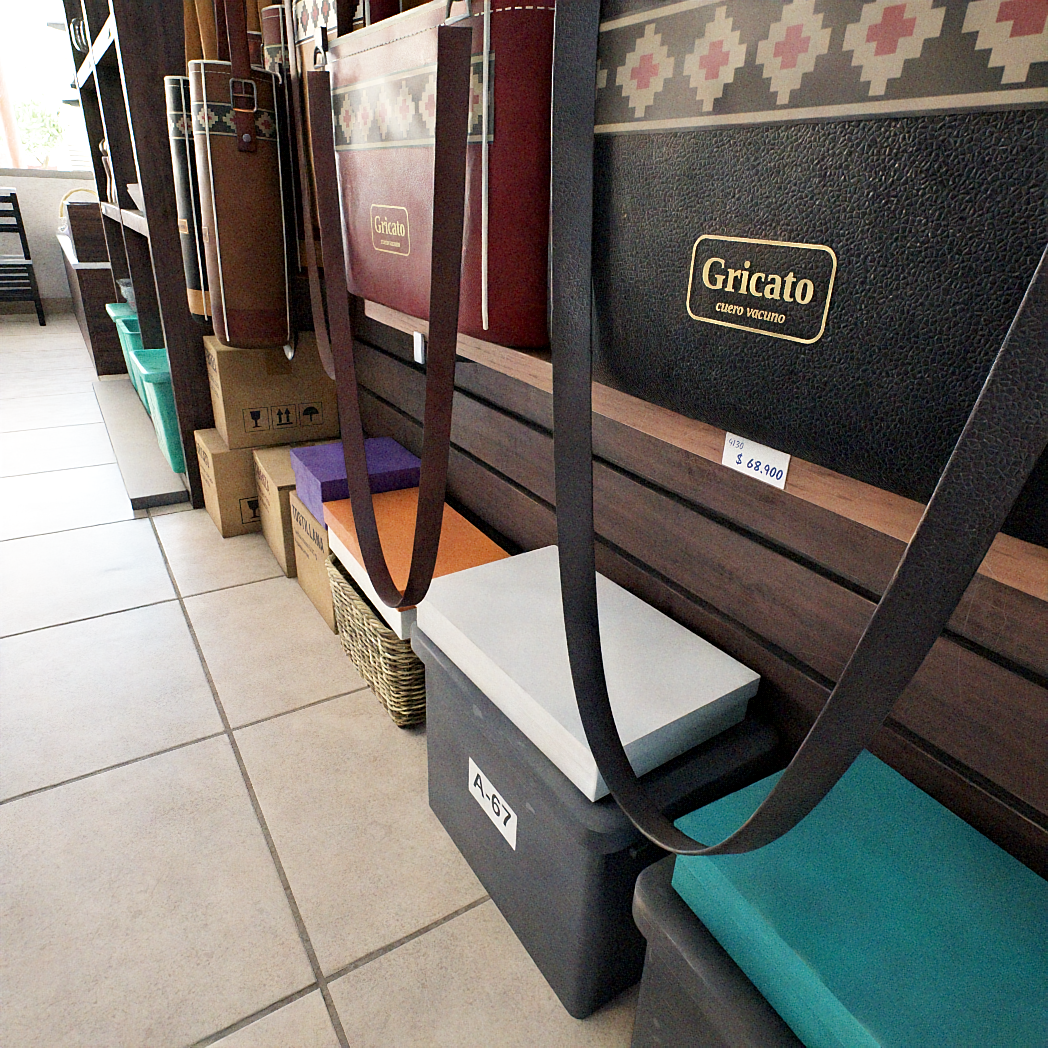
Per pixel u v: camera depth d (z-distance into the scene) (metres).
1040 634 0.456
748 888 0.432
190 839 0.815
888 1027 0.362
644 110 0.295
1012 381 0.188
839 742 0.261
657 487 0.755
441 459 0.518
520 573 0.780
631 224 0.315
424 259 0.493
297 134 0.952
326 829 0.836
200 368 1.528
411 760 0.943
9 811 0.840
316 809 0.862
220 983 0.670
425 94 0.442
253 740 0.964
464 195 0.428
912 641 0.231
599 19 0.308
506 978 0.686
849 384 0.242
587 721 0.397
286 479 1.316
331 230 0.605
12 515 1.563
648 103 0.292
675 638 0.677
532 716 0.593
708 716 0.600
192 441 1.576
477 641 0.658
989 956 0.399
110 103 1.689
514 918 0.717
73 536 1.484
